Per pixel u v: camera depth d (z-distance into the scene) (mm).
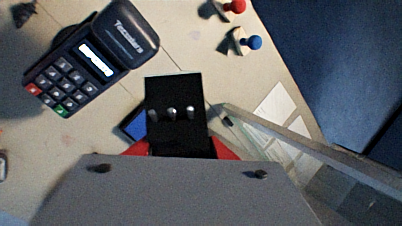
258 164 137
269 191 115
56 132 466
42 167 470
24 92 429
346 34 2118
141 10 480
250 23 594
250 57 618
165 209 98
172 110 178
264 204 107
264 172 127
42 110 448
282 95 694
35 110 443
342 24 2067
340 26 2062
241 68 614
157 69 522
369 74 2399
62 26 430
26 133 445
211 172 126
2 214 1294
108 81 363
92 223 89
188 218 95
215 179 121
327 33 2015
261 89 658
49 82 354
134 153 172
